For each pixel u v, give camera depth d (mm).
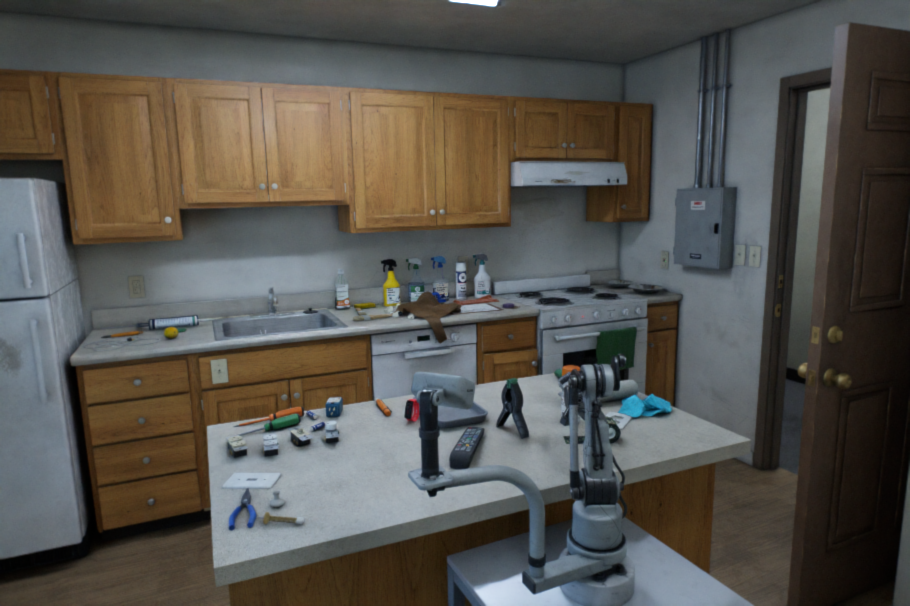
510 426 1682
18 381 2391
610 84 4134
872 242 2020
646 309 3708
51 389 2440
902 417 2252
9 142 2601
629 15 3022
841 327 2032
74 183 2718
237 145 2963
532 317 3455
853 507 2206
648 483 1561
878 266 2052
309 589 1231
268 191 3062
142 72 3034
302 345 2946
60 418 2468
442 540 1339
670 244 3897
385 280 3708
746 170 3313
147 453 2728
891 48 1921
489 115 3470
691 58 3603
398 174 3307
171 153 2871
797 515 2142
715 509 2976
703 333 3703
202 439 2833
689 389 3853
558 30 3269
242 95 2937
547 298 3686
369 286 3673
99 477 2665
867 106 1917
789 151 3084
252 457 1512
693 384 3817
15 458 2427
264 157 3020
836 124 1892
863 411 2142
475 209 3527
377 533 1173
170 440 2759
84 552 2647
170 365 2710
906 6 2516
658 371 3872
